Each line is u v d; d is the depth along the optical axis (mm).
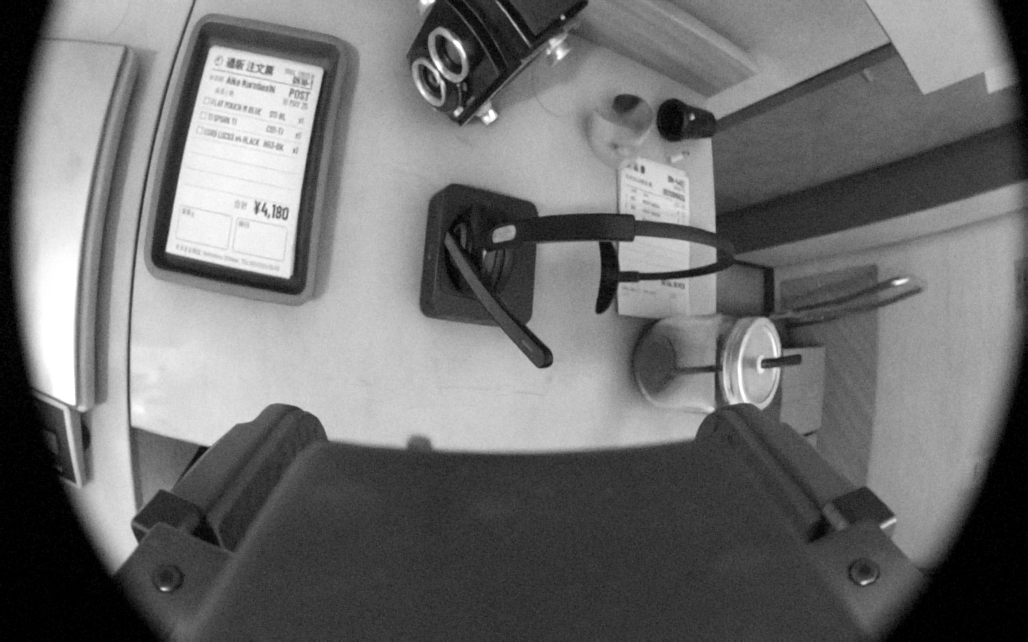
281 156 330
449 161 409
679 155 518
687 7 474
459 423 378
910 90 722
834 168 1183
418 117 401
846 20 423
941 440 1013
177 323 280
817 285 1685
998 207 851
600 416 444
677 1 468
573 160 471
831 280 1623
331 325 342
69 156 209
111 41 264
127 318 257
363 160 373
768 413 1379
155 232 264
